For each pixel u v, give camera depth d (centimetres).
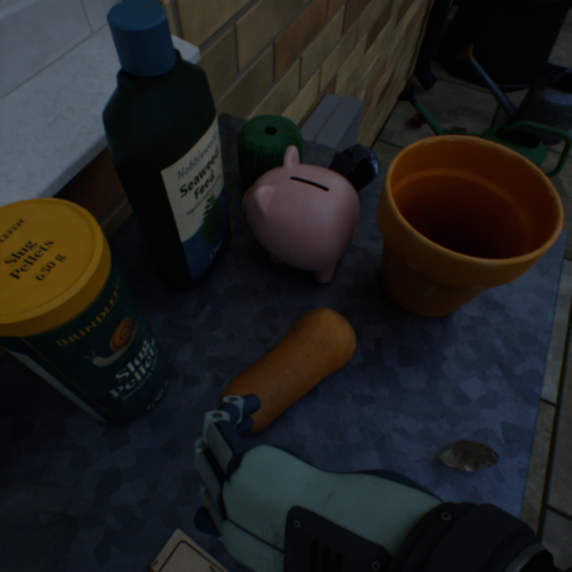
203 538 32.1
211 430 20.4
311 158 54.4
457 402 38.2
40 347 22.8
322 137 89.4
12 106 35.4
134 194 32.2
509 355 40.7
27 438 35.5
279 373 34.0
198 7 46.0
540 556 13.6
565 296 150.2
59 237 22.8
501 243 39.2
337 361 35.6
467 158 38.7
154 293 43.2
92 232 23.0
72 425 36.2
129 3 25.9
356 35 103.3
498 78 209.4
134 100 27.4
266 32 61.8
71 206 23.9
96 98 37.5
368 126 164.6
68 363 25.0
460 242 43.8
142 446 35.4
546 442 123.5
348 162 45.3
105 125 28.2
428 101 207.6
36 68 37.1
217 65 53.6
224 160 53.8
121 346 27.3
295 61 76.4
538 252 30.8
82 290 21.5
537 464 120.3
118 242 46.5
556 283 45.3
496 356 40.7
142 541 31.9
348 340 35.6
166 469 34.6
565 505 114.8
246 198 41.4
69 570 30.8
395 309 43.1
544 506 115.0
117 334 26.3
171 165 30.5
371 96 147.1
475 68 181.9
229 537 17.9
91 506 33.0
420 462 35.4
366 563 13.9
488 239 40.9
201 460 21.0
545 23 189.8
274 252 40.9
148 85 27.1
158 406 37.2
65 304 21.0
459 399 38.3
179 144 30.2
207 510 22.3
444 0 174.4
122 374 29.3
